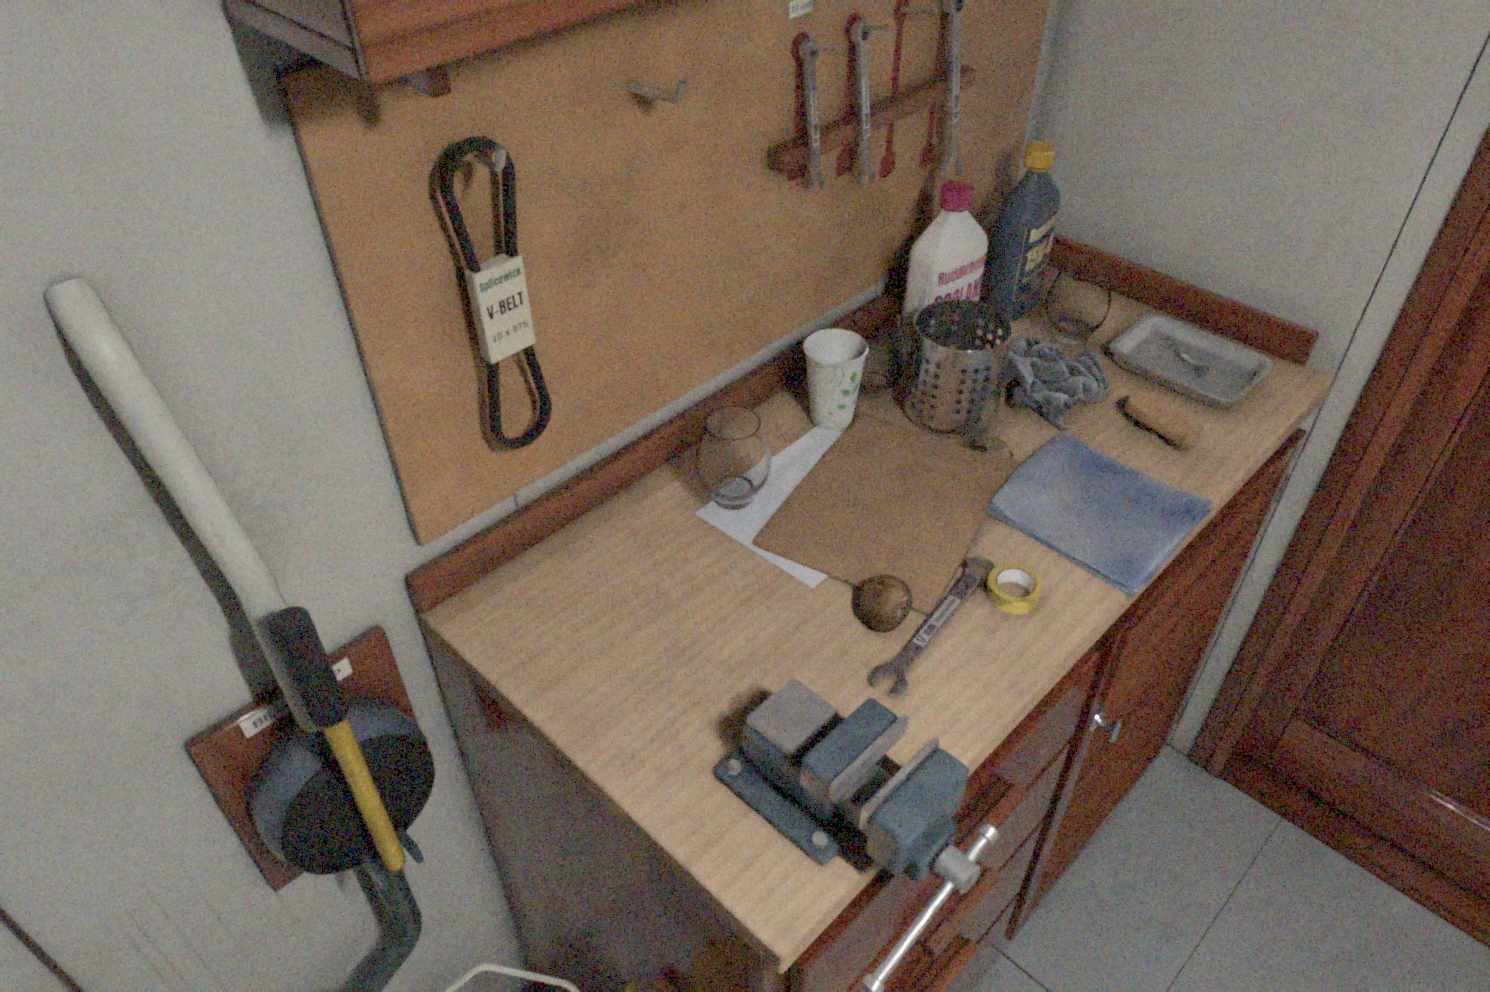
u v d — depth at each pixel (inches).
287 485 36.23
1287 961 67.59
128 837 38.37
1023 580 43.99
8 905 36.01
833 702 39.66
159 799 38.59
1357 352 55.85
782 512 47.42
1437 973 66.94
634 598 43.76
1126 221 61.70
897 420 52.83
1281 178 54.32
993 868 50.34
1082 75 59.30
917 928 32.18
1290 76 51.70
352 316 34.46
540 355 41.22
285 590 38.28
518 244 37.87
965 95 54.39
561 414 43.65
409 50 24.26
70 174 27.04
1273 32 51.30
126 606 33.95
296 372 34.44
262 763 40.20
